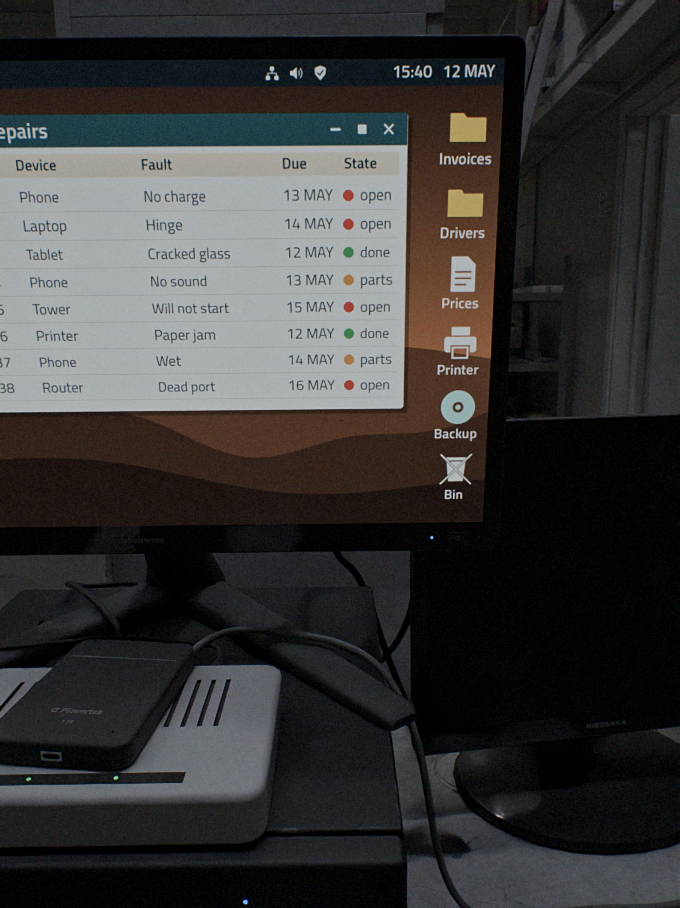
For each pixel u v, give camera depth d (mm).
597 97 3447
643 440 581
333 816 353
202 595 585
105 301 443
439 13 675
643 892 523
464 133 420
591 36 2949
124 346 451
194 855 328
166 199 428
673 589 602
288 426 466
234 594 587
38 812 324
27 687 421
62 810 324
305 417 464
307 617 587
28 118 415
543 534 576
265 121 417
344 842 335
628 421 577
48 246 434
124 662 421
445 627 571
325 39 407
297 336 450
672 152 3170
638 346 3378
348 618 584
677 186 3203
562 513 576
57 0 674
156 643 445
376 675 491
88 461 470
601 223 3526
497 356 456
